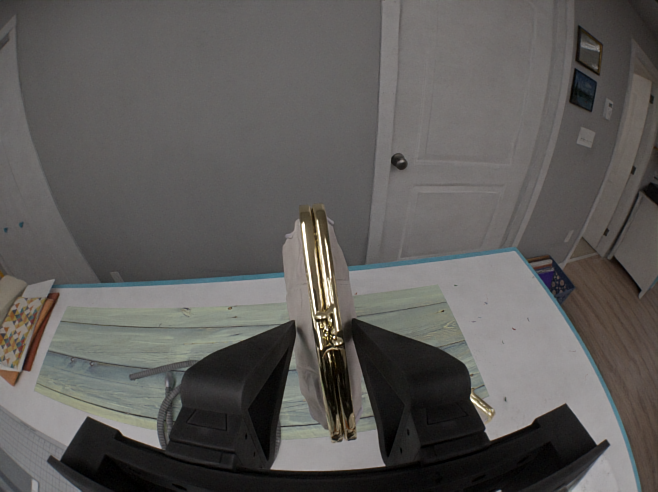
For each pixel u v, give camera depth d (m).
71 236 1.014
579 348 0.404
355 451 0.327
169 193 1.009
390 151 1.016
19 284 0.482
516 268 0.625
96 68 0.593
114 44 0.562
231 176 1.013
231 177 1.016
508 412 0.341
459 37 0.789
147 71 0.677
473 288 0.580
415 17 0.739
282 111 0.882
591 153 1.086
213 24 0.632
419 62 0.865
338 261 0.147
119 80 0.662
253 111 0.865
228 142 0.923
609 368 1.001
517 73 0.878
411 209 1.332
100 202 0.957
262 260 1.310
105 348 0.429
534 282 0.580
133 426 0.315
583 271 1.768
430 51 0.841
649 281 1.251
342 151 1.011
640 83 0.863
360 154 1.027
